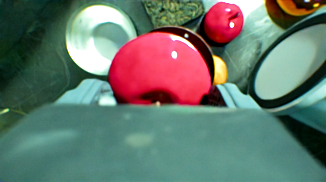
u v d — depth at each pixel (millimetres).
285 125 393
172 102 97
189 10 320
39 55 347
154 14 319
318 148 405
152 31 138
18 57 347
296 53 273
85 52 336
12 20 304
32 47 344
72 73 356
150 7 317
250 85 343
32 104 364
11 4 288
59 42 344
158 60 92
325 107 244
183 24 326
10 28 311
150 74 92
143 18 342
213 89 91
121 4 336
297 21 354
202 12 322
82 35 330
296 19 353
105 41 346
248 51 360
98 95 81
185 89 94
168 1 316
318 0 314
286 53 294
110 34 344
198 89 99
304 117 272
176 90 93
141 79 94
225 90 84
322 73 217
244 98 77
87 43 340
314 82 219
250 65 366
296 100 232
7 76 353
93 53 346
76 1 332
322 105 242
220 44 352
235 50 359
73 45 316
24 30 333
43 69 352
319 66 228
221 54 360
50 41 343
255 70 351
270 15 349
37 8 321
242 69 367
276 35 357
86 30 332
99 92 82
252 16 348
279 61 300
